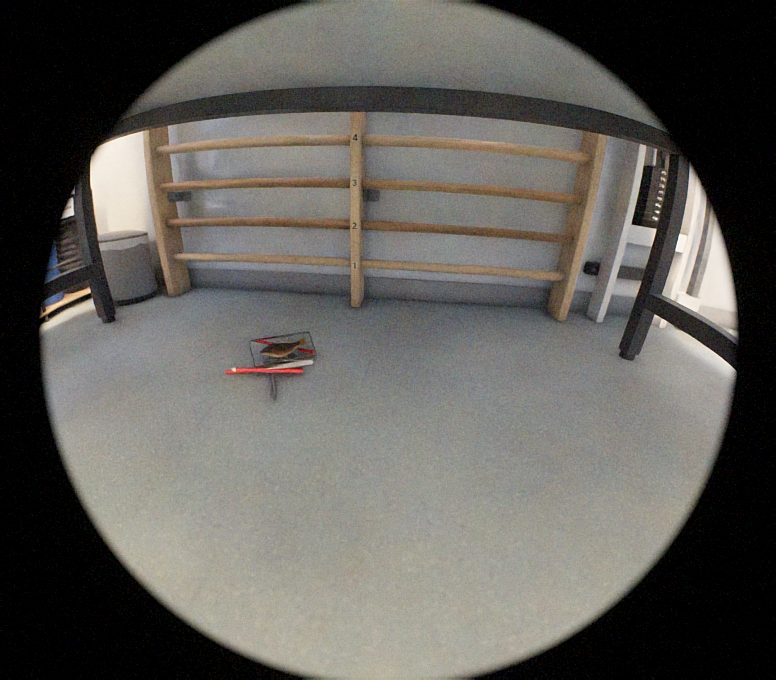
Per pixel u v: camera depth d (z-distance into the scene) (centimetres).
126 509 38.7
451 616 30.6
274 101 67.2
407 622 30.1
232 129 110.9
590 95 54.5
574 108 62.9
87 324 97.4
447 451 54.5
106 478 42.9
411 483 48.0
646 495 44.7
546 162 108.1
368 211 121.7
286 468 49.4
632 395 72.0
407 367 81.0
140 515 38.4
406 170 114.0
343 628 29.2
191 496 42.7
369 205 120.6
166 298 124.9
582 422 62.5
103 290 94.9
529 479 49.0
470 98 64.5
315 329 101.1
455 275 130.1
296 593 32.3
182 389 67.2
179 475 46.0
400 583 34.1
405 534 40.1
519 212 117.0
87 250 86.7
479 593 33.0
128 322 100.4
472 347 93.6
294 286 136.6
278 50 45.2
